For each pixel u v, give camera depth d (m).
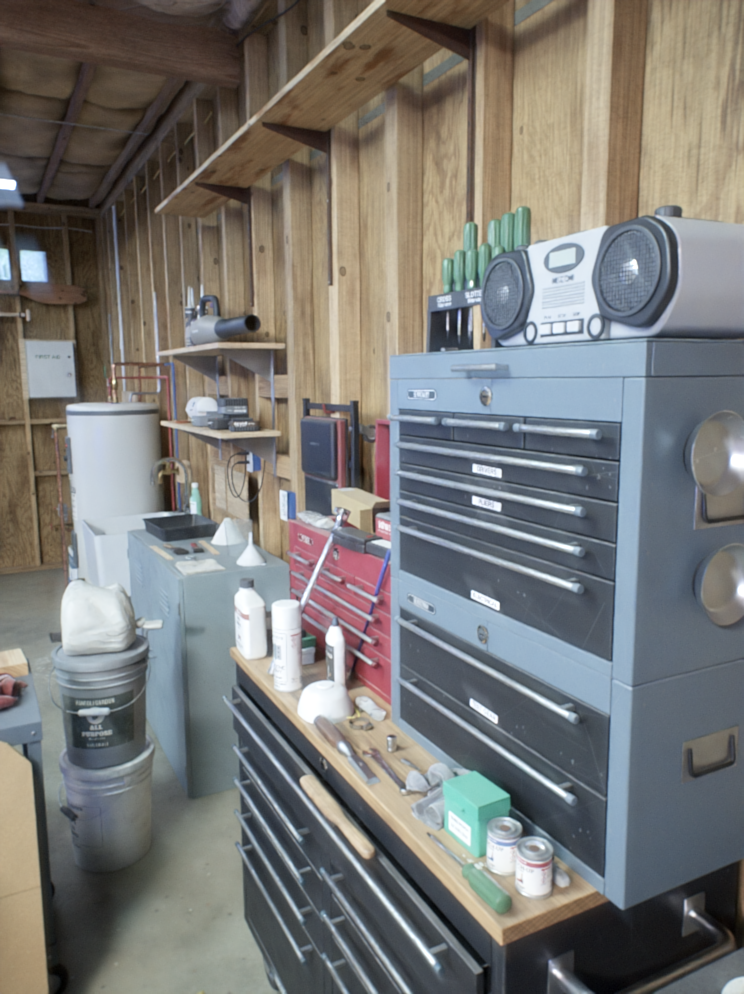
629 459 0.945
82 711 2.477
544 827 1.152
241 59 3.366
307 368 2.952
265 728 1.770
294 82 2.087
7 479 6.608
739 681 1.071
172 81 3.860
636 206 1.496
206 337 3.297
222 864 2.629
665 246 0.911
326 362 2.868
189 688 2.971
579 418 1.018
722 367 0.974
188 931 2.315
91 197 6.444
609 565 0.989
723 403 0.983
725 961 0.974
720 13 1.315
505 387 1.154
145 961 2.200
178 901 2.447
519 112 1.792
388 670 1.652
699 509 0.985
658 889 1.047
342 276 2.537
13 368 6.520
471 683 1.299
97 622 2.489
